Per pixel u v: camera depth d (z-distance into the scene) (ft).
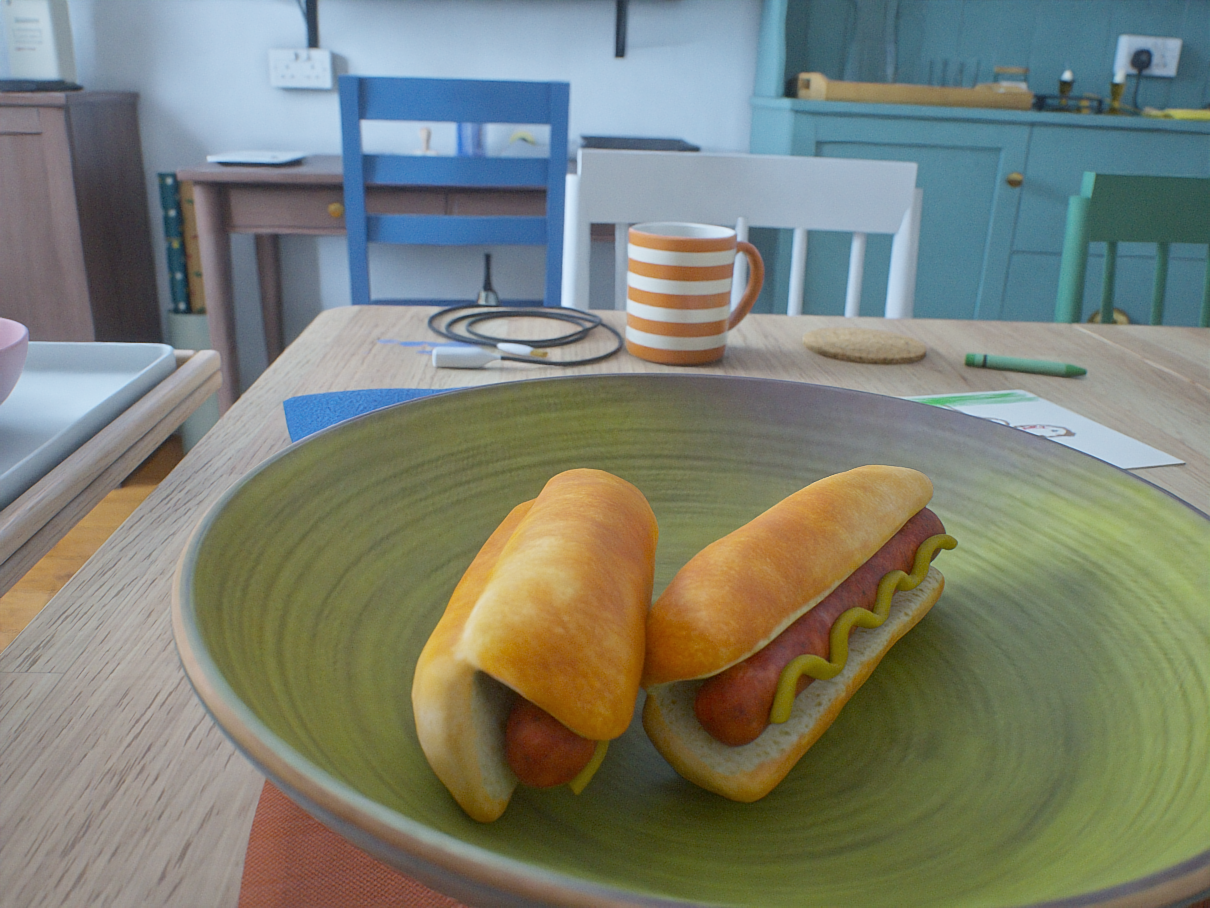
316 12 7.676
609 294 8.606
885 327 2.909
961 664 1.084
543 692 0.727
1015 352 2.685
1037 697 0.996
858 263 3.647
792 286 3.670
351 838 0.582
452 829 0.745
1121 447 1.964
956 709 1.017
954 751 0.952
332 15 7.701
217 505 0.967
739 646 0.810
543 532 0.907
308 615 0.980
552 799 0.865
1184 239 3.710
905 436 1.362
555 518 0.941
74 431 1.677
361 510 1.167
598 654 0.744
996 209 7.035
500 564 0.885
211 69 7.794
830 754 0.972
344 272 8.424
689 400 1.453
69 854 0.853
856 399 1.407
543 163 5.895
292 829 0.893
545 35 7.834
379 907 0.812
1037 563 1.162
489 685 0.803
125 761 0.975
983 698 1.023
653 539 1.025
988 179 6.983
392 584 1.119
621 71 7.960
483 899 0.541
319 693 0.874
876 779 0.926
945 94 6.765
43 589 6.163
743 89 8.054
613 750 0.965
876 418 1.388
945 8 7.790
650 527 1.024
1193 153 6.955
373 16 7.720
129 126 7.678
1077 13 7.846
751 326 2.855
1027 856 0.754
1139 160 6.956
